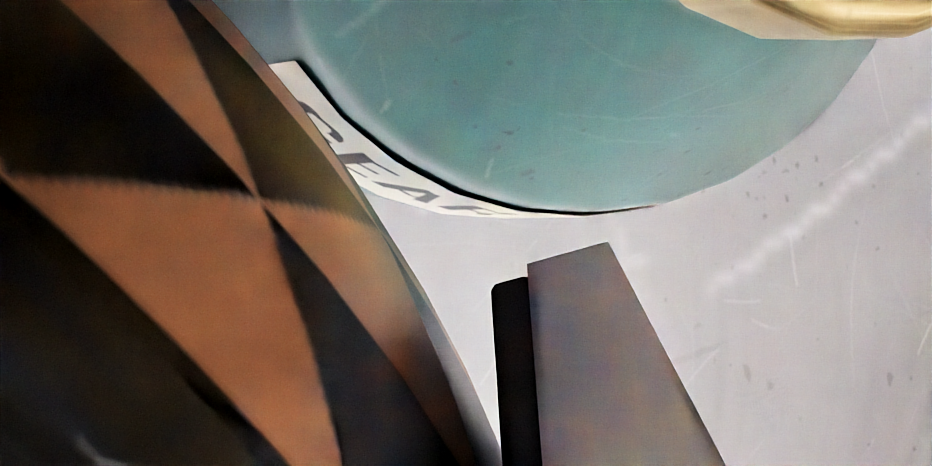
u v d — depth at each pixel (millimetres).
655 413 92
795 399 339
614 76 242
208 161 82
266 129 89
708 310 333
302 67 269
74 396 70
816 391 340
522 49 242
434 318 99
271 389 78
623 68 240
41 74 76
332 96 268
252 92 91
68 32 79
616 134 253
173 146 81
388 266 95
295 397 79
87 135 76
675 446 90
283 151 89
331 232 89
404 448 85
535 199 268
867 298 342
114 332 72
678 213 330
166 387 73
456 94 253
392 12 249
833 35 208
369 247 93
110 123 78
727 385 335
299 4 257
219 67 89
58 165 74
